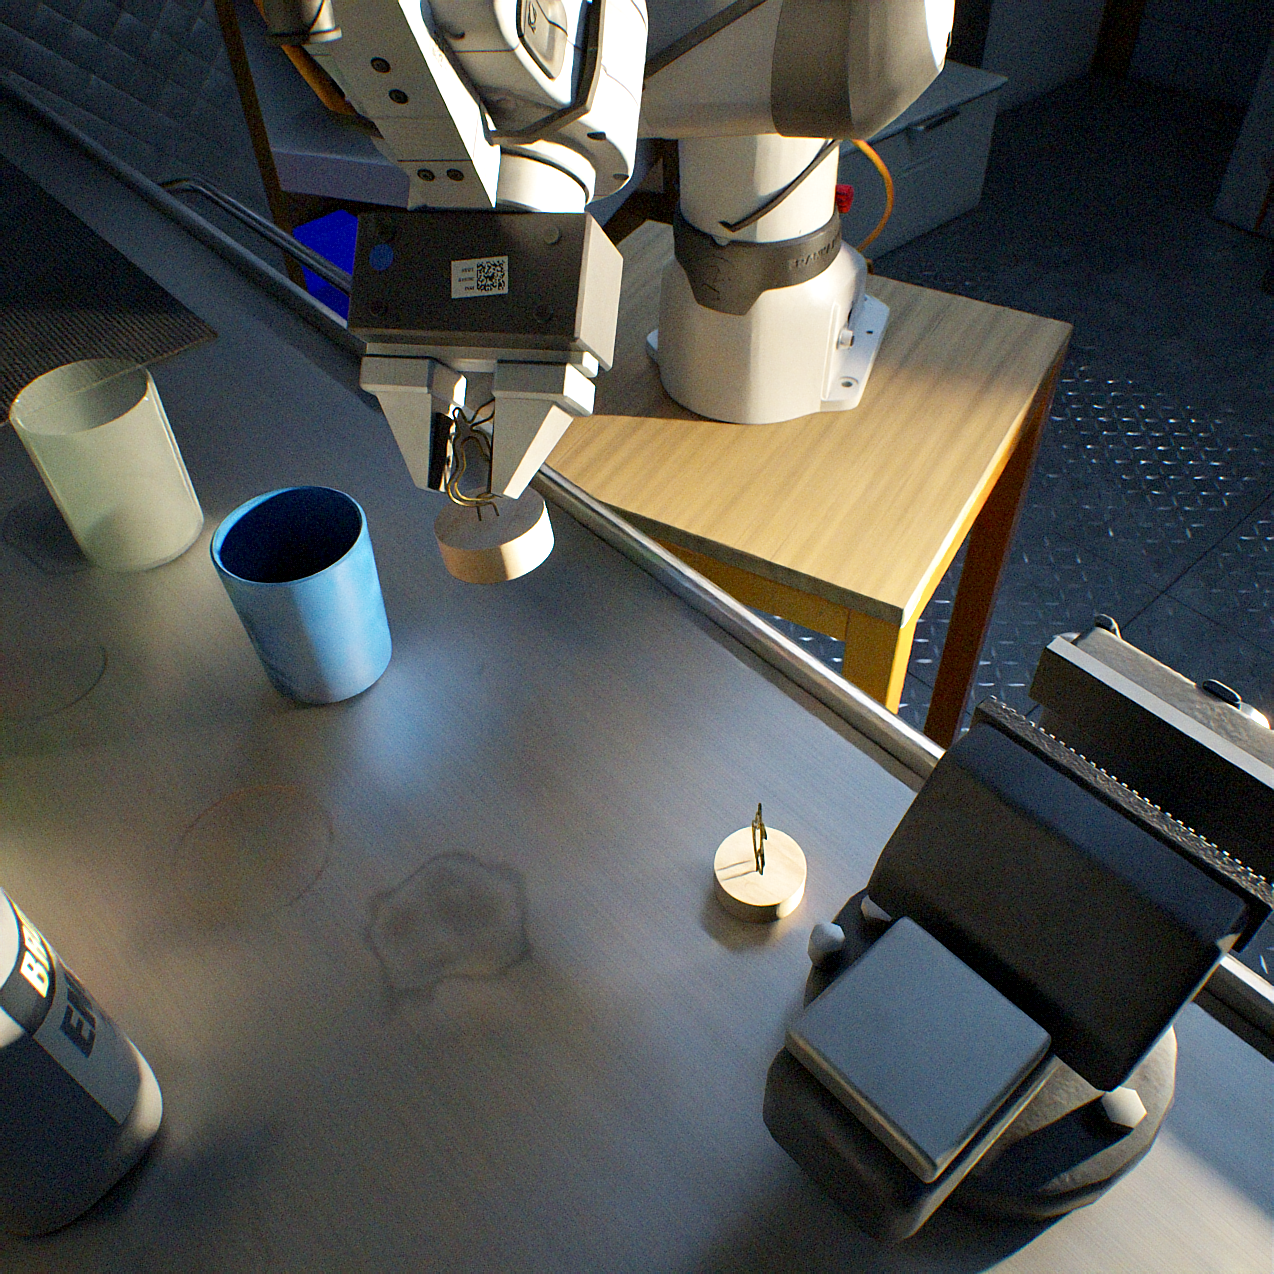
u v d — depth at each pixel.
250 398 0.772
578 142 0.353
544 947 0.478
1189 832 0.350
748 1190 0.407
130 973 0.474
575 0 0.323
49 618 0.626
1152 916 0.336
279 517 0.564
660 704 0.570
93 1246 0.399
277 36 0.247
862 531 0.764
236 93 1.746
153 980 0.472
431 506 0.685
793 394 0.845
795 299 0.799
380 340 0.368
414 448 0.368
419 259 0.355
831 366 0.841
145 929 0.488
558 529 0.667
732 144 0.717
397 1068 0.443
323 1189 0.411
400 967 0.473
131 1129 0.404
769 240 0.762
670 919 0.486
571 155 0.352
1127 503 2.015
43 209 0.985
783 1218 0.400
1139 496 2.028
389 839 0.518
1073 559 1.917
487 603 0.625
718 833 0.515
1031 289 2.545
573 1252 0.395
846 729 0.556
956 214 2.783
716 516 0.779
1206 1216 0.396
